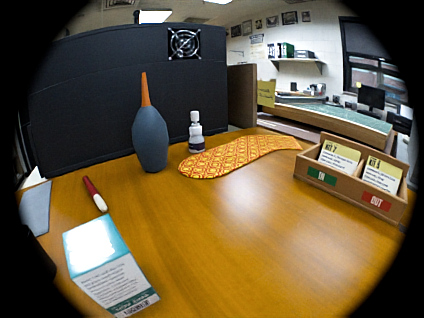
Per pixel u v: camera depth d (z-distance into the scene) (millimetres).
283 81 2956
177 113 407
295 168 243
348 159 230
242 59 3638
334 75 2081
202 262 132
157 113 251
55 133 262
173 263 130
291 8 2129
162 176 264
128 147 371
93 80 277
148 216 184
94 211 184
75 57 233
